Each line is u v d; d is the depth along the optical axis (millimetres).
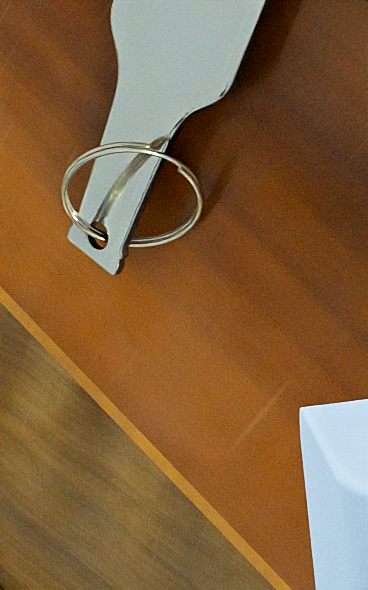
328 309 308
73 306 342
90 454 749
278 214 308
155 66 306
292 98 299
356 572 90
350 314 306
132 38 308
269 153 305
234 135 308
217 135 310
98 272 336
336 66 292
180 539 733
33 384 757
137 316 334
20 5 327
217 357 326
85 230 320
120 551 756
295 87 298
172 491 727
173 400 335
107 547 761
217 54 297
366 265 301
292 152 302
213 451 333
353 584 91
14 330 752
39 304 347
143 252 328
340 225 301
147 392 338
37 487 772
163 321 330
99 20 318
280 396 320
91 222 322
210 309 323
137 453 734
